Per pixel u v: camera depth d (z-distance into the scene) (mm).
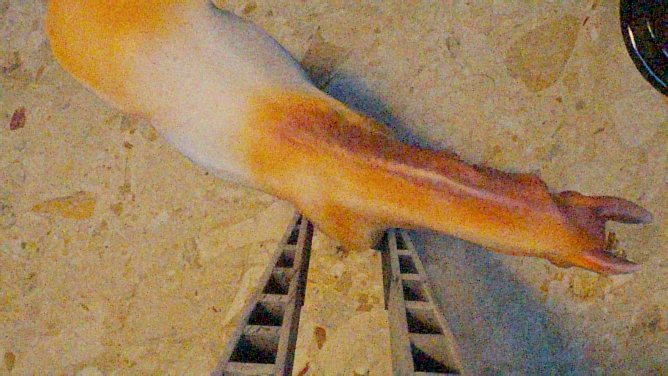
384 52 259
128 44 130
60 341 253
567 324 254
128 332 253
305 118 129
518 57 259
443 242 256
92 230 255
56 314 254
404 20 260
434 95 258
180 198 256
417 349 123
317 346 254
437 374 113
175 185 256
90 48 133
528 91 259
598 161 258
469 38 260
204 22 135
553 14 260
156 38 131
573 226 105
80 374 253
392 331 140
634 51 256
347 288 255
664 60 244
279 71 144
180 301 254
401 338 122
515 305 255
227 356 115
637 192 257
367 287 255
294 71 149
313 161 128
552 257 114
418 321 136
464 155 257
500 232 107
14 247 255
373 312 254
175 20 132
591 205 109
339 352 253
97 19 132
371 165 116
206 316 254
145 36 130
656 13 241
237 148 139
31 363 253
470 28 260
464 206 108
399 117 258
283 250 156
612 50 260
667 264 256
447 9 260
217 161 146
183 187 256
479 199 105
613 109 259
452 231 114
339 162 122
